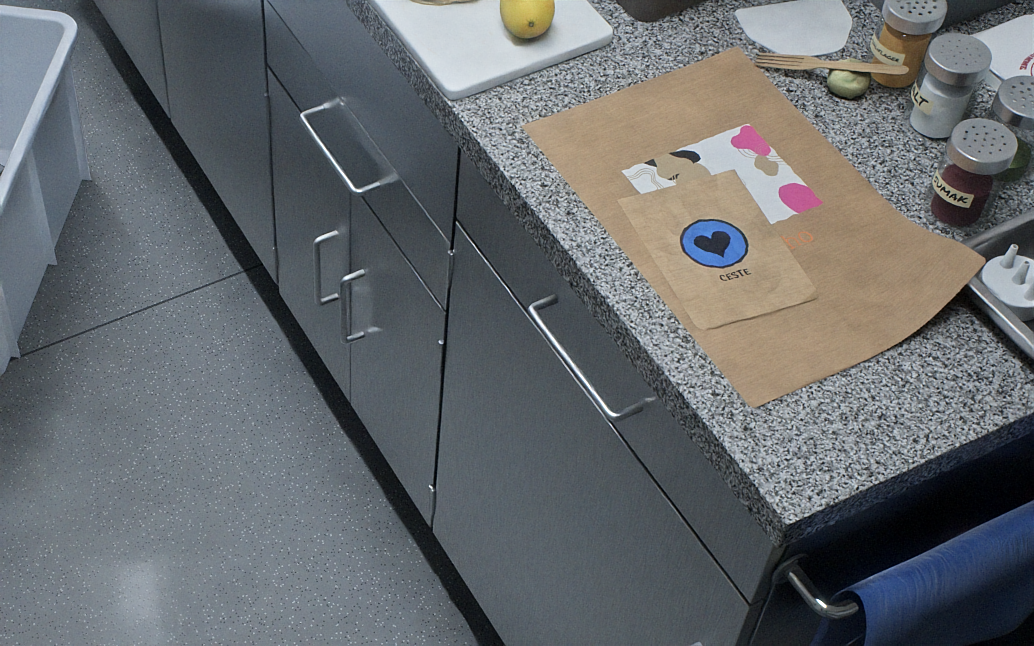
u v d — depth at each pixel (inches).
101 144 120.87
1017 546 59.52
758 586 59.72
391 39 70.26
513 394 74.54
